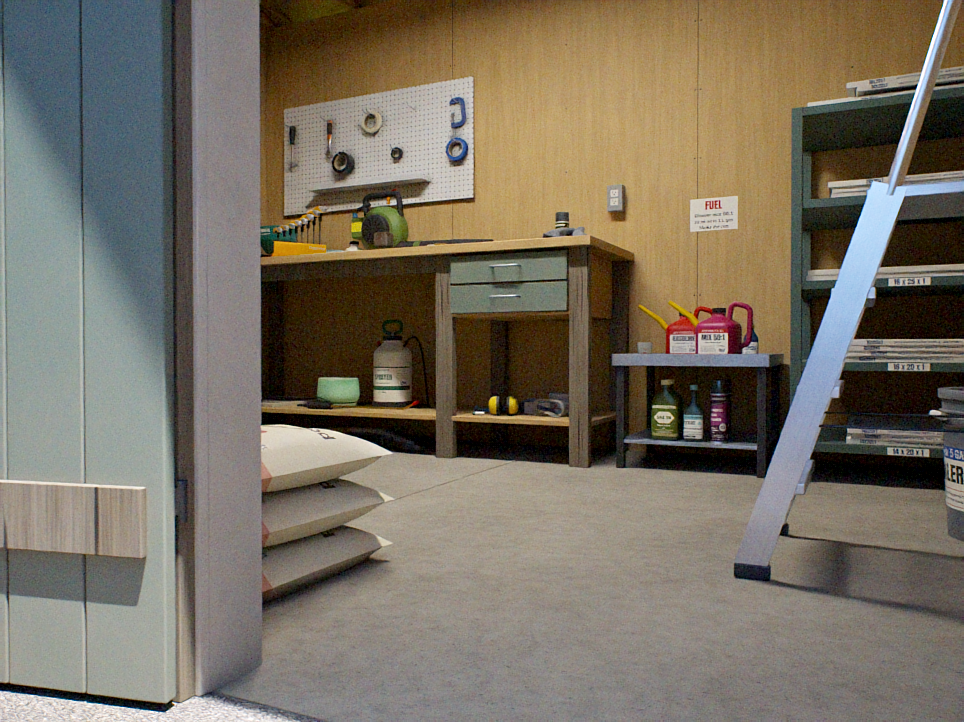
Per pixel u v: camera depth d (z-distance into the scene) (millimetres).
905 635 1258
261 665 1140
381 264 3417
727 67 3335
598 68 3588
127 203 992
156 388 986
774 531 1549
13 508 1028
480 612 1368
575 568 1642
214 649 1059
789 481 1541
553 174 3693
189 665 1031
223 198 1069
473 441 3879
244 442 1108
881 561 1694
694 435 2925
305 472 1475
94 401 1009
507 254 3126
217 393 1061
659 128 3467
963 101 2521
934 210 1640
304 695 1042
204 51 1037
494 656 1173
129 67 989
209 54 1044
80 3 1009
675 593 1474
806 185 3158
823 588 1504
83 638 1019
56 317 1021
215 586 1060
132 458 996
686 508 2255
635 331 3527
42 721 969
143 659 996
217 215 1059
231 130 1081
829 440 2740
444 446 3289
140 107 986
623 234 3546
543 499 2391
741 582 1543
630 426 3543
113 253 998
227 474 1078
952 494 1894
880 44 3076
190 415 1030
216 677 1062
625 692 1050
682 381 3437
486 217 3852
